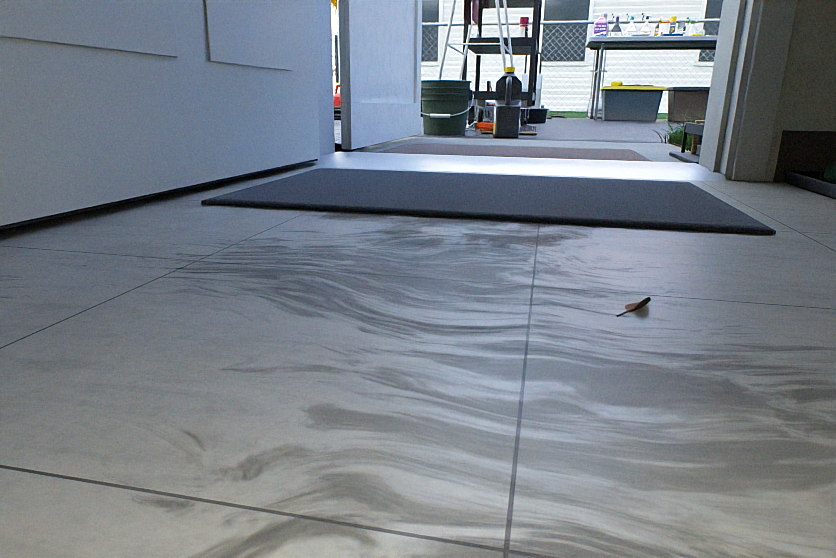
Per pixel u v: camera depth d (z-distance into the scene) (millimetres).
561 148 1909
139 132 785
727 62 1201
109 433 262
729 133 1188
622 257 577
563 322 403
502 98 2531
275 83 1130
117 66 738
